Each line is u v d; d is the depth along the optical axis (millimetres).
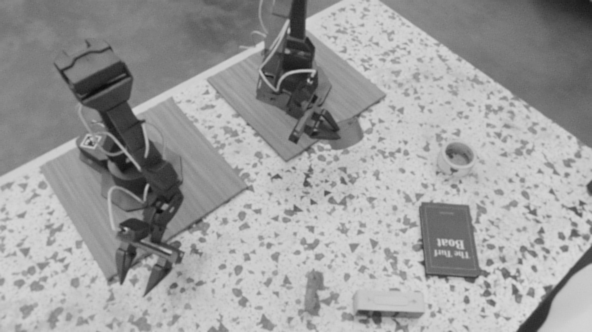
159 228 929
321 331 958
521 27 2726
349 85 1357
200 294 995
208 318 966
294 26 1156
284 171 1187
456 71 1424
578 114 2338
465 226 1086
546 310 1609
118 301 980
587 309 765
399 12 2769
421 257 1062
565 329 691
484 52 2587
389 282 1025
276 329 958
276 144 1222
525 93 2411
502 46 2621
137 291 994
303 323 967
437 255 1040
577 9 2848
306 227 1096
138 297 986
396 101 1342
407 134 1272
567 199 1167
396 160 1219
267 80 1026
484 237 1097
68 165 1161
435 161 1222
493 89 1384
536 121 1316
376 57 1449
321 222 1106
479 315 989
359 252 1064
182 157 1187
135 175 1055
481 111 1331
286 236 1081
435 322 977
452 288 1022
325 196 1148
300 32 1165
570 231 1114
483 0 2868
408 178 1188
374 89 1351
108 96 778
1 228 1068
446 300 1005
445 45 2610
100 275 1012
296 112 1041
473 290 1021
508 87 2432
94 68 753
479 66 2519
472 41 2638
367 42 1488
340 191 1158
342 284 1018
